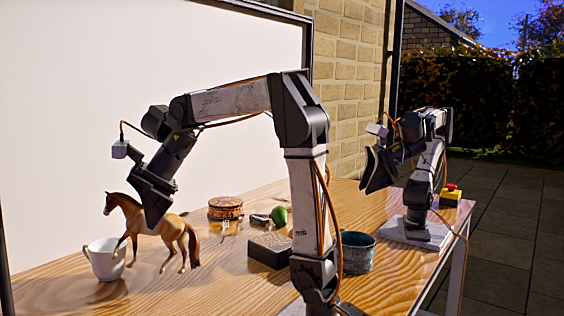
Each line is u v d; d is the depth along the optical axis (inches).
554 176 208.89
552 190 180.81
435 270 39.35
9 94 33.45
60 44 36.50
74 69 37.91
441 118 47.96
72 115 38.32
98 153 41.15
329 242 26.88
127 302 31.83
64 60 37.00
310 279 25.62
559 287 93.76
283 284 35.33
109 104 41.50
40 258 37.38
